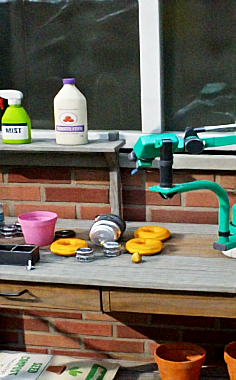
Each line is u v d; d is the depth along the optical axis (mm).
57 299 2011
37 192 2499
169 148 1750
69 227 2388
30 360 2449
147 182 2405
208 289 1865
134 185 2418
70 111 2231
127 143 2459
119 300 1974
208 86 3749
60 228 2379
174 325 2559
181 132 2453
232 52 3666
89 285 1976
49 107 3965
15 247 2058
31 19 3823
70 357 2478
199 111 3802
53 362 2433
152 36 2323
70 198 2481
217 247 1953
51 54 3865
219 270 1965
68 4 3756
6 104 3675
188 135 2029
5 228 2278
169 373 2341
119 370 2538
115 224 2184
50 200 2498
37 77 3923
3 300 2049
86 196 2466
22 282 2016
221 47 3669
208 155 2324
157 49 2334
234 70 3694
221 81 3727
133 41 3752
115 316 2595
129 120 3897
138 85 3824
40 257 2100
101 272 1970
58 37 3826
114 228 2165
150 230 2255
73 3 3749
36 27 3832
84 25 3777
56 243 2123
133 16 3709
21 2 3778
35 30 3839
